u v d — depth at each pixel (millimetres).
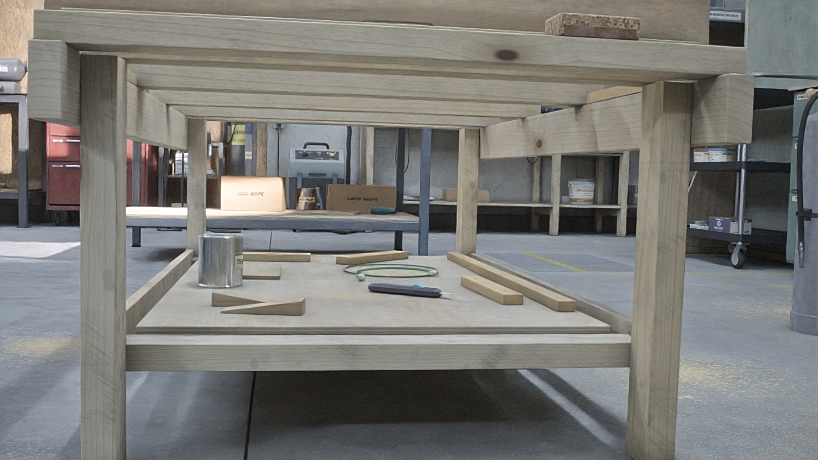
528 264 3955
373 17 1156
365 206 4167
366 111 1876
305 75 1474
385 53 1005
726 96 1055
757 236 3939
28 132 5958
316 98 1855
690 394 1589
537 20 1192
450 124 2280
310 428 1317
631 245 5316
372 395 1526
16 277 2987
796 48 4279
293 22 986
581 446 1262
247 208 4087
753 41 4679
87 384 1044
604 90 1457
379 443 1253
